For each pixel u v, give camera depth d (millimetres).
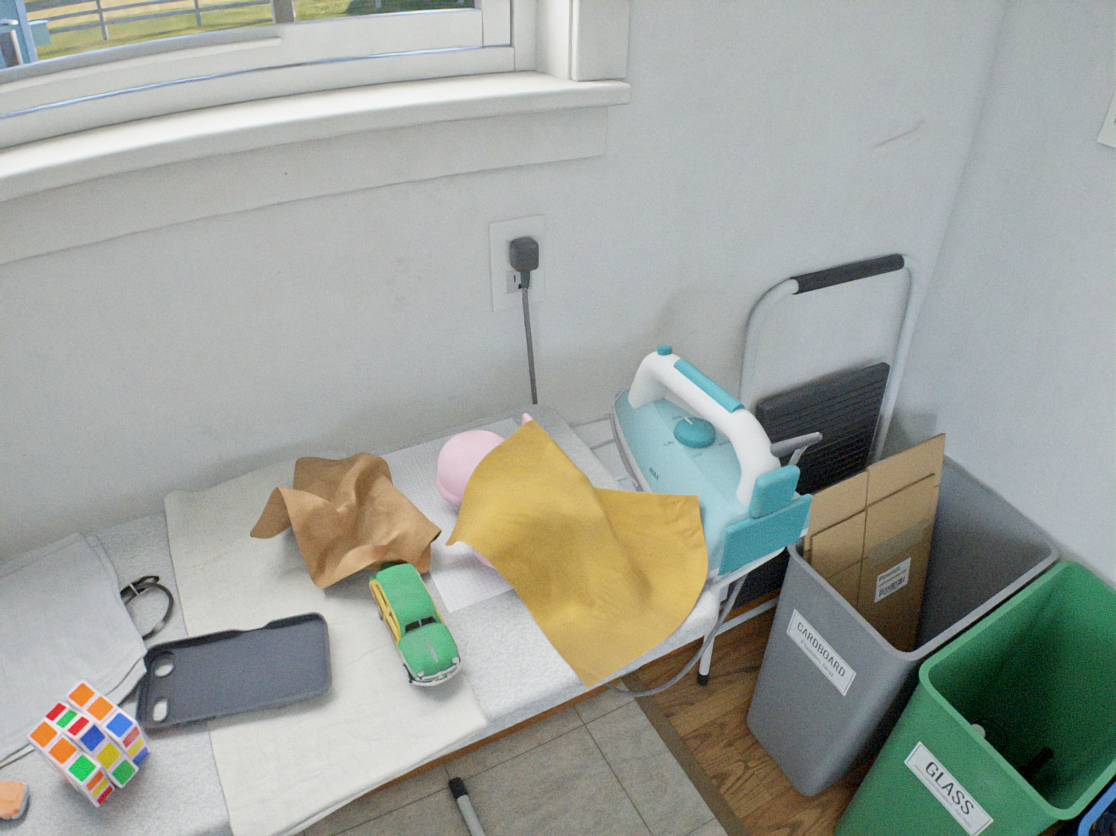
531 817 1262
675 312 974
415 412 853
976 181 1101
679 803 1288
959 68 974
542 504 597
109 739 421
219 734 483
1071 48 879
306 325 720
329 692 519
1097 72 858
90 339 612
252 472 725
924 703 905
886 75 912
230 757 469
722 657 1568
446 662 517
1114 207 902
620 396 817
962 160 1102
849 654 1034
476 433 674
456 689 526
